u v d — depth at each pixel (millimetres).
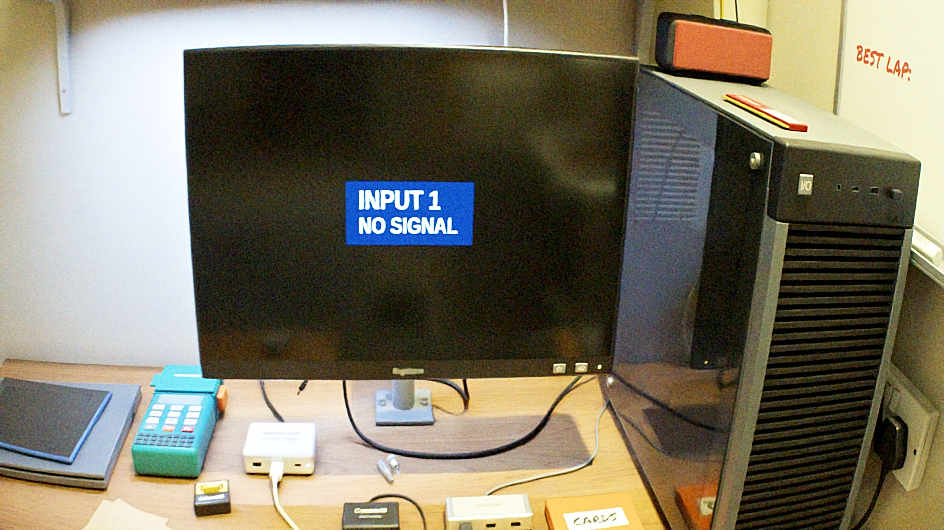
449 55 763
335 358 844
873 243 636
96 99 981
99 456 853
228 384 1095
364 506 850
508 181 813
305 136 766
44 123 972
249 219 782
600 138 814
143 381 1074
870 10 792
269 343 827
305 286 814
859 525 780
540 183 819
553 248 844
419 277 831
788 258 633
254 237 789
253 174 768
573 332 879
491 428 1047
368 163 784
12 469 795
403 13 1022
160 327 1102
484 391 1136
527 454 996
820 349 672
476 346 866
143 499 832
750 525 712
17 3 903
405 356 856
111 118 994
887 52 763
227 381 1102
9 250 1017
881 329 668
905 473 710
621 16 1067
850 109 860
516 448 1007
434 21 1032
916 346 735
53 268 1042
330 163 778
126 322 1090
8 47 920
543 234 837
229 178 765
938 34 651
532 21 1052
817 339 666
